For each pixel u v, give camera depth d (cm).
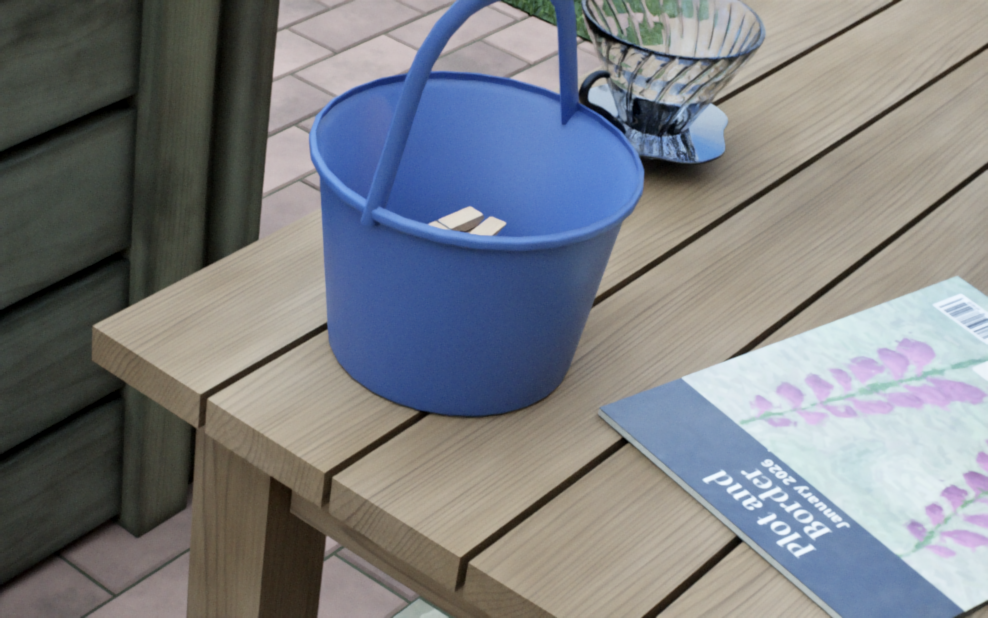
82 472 193.9
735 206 125.0
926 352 113.3
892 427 106.9
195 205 185.8
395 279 98.4
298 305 110.0
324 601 198.4
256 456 101.3
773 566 96.9
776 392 108.2
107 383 190.9
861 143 134.3
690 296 115.9
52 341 181.4
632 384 108.0
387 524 97.0
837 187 128.8
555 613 92.2
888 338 114.0
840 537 98.6
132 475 198.5
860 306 117.4
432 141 109.8
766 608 94.4
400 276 98.1
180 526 204.7
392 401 103.7
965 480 103.8
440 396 102.4
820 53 145.0
